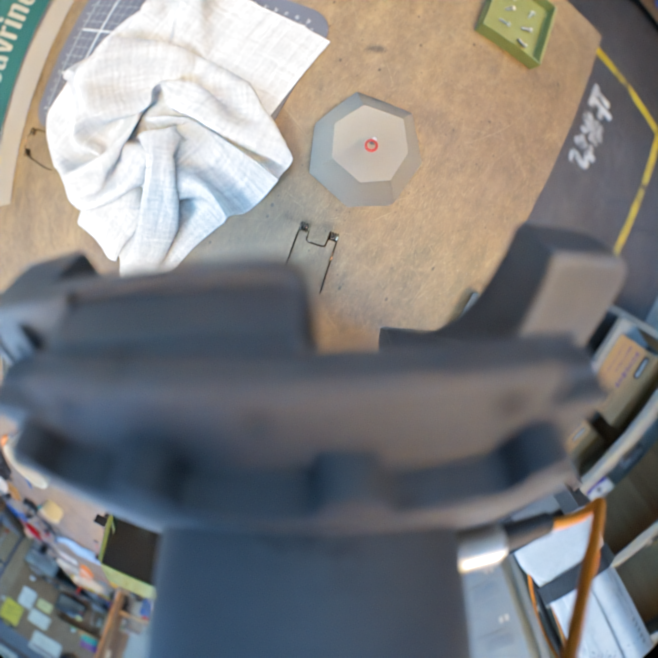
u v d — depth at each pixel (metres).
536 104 0.178
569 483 0.158
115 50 0.118
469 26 0.152
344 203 0.221
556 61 0.154
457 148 0.202
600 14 0.449
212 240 0.235
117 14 0.134
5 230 0.216
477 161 0.205
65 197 0.210
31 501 0.507
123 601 0.915
